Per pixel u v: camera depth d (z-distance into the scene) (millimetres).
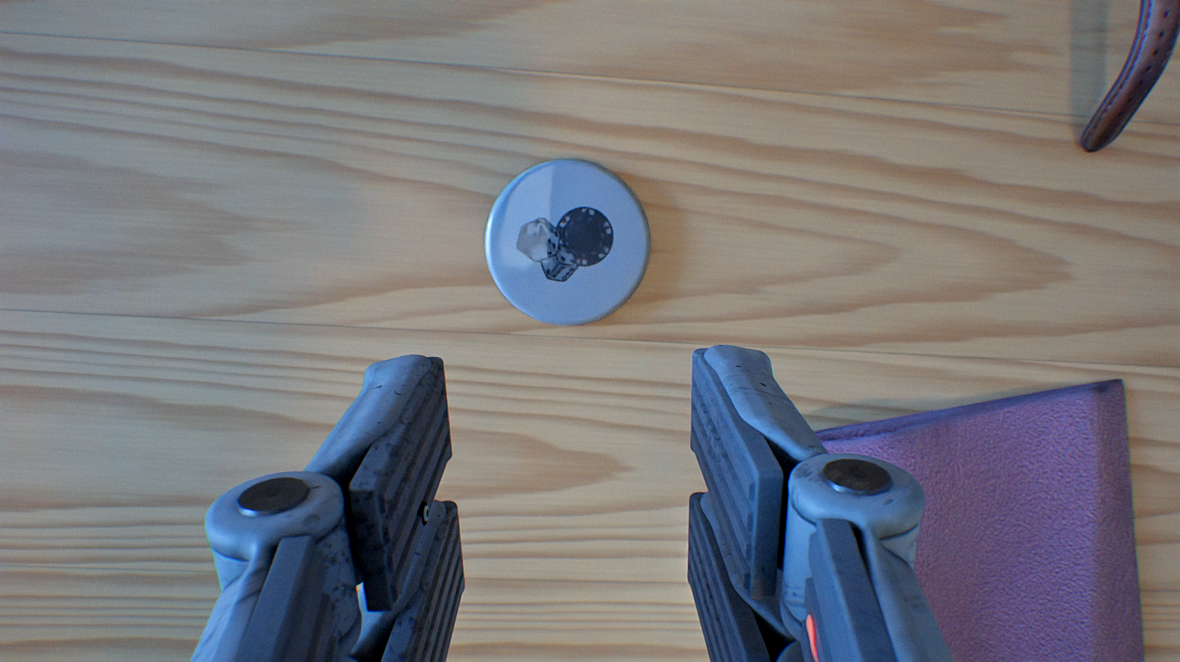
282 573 81
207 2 251
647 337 276
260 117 256
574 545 283
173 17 250
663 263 273
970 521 281
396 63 258
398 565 108
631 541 285
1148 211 286
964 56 273
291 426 270
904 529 89
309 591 82
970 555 285
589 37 262
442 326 270
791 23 267
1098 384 291
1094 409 288
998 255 283
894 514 88
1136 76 254
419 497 118
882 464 98
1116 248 286
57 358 260
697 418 139
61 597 271
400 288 267
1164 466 299
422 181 263
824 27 268
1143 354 292
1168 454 298
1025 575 292
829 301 280
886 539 89
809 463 99
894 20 269
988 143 277
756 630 114
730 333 278
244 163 258
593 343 275
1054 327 288
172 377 264
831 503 90
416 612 120
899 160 276
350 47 256
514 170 265
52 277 257
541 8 259
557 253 263
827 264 278
